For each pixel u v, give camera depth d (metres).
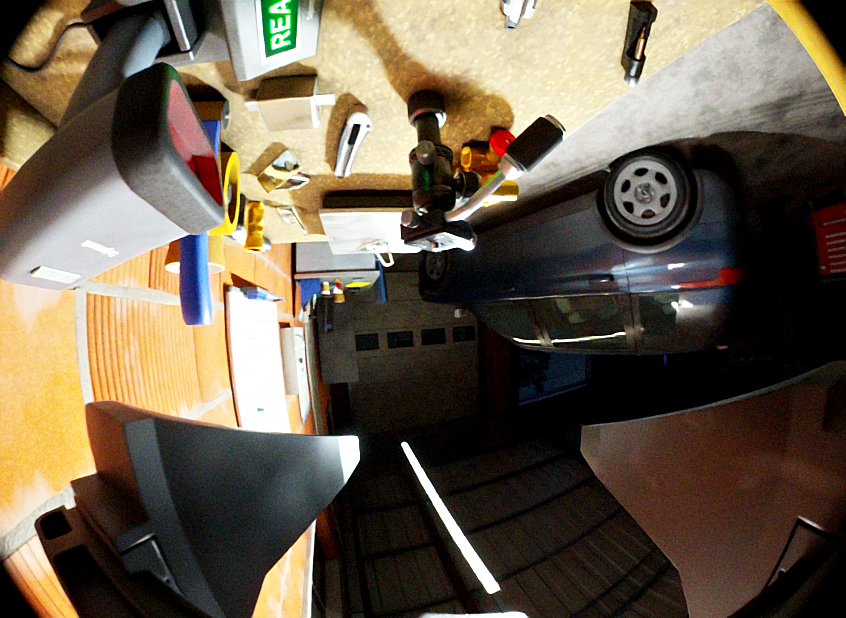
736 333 2.826
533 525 3.706
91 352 0.187
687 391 3.785
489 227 3.216
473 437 6.083
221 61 0.121
